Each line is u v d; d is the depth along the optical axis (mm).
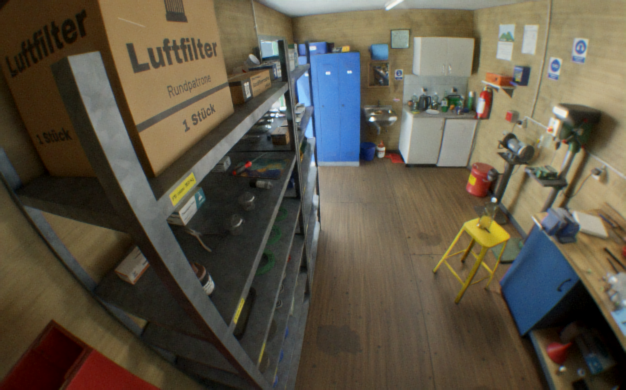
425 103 3099
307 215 1600
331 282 1968
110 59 243
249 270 563
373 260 2101
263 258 952
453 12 2644
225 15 1321
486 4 2018
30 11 224
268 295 791
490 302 1436
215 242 666
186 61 392
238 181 967
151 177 326
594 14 850
